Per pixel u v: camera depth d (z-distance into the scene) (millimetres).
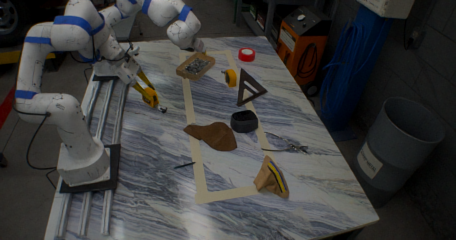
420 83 1516
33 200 1451
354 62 1633
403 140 1207
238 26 3513
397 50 1673
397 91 1718
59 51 656
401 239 1427
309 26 1975
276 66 1348
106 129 939
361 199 786
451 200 1335
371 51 1557
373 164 1409
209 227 696
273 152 915
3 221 1319
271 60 1391
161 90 1134
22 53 589
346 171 868
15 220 1337
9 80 2351
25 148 1743
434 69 1402
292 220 726
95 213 693
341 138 2044
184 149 898
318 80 2673
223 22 3619
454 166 1314
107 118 982
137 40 3077
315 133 999
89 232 649
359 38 1534
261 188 775
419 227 1486
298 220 726
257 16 3128
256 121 965
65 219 652
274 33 2740
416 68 1534
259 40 1563
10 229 1292
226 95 1137
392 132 1247
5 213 1358
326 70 2603
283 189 755
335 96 1946
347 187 819
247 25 3595
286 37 2190
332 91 1979
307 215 739
